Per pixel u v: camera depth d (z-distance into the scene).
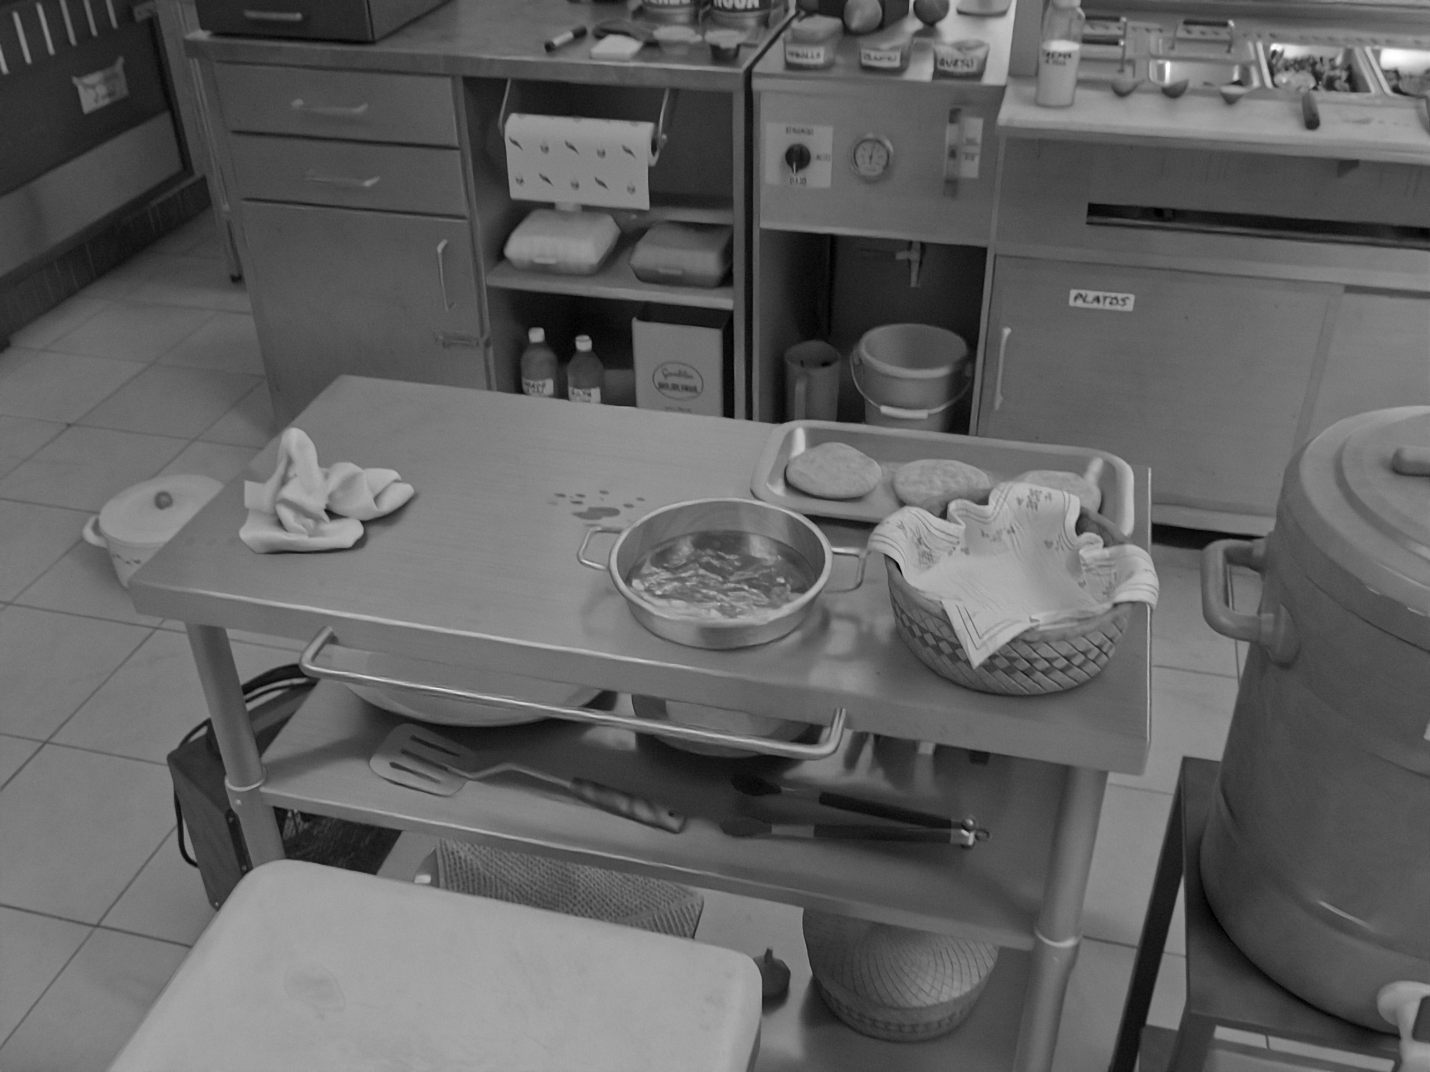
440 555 1.286
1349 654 1.050
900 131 2.392
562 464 1.420
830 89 2.380
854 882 1.309
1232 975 1.257
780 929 1.700
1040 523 1.214
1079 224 2.400
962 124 2.357
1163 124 2.115
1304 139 2.065
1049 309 2.507
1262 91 2.248
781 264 2.800
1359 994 1.184
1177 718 2.367
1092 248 2.418
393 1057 0.985
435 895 1.111
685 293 2.705
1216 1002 1.233
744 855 1.340
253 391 3.413
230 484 1.397
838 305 3.271
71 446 3.201
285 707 1.926
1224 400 2.516
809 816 1.382
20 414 3.333
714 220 3.024
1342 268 2.327
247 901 1.107
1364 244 2.337
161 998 1.034
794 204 2.513
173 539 1.316
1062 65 2.152
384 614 1.212
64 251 3.740
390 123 2.631
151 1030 1.008
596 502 1.359
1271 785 1.173
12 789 2.266
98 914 2.045
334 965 1.053
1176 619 2.595
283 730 1.500
